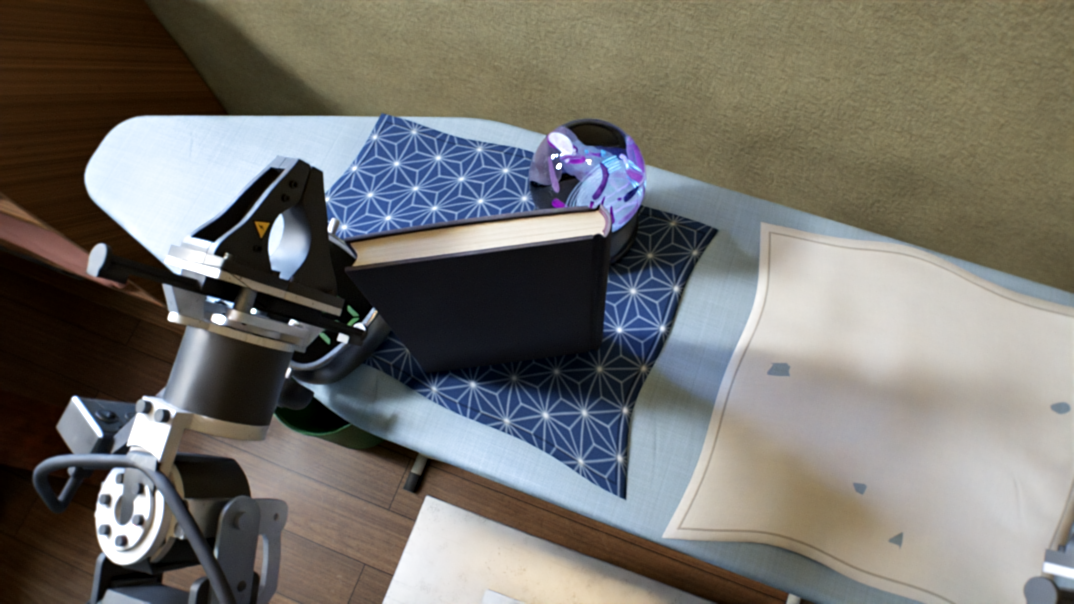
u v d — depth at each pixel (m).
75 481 0.414
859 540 0.571
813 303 0.645
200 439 1.423
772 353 0.631
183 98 1.010
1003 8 0.486
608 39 0.659
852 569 0.563
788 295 0.650
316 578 1.319
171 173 0.727
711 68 0.645
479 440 0.616
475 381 0.633
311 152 0.728
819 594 0.562
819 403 0.612
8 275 1.575
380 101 0.913
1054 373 0.613
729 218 0.681
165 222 0.707
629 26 0.634
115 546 0.345
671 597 0.845
